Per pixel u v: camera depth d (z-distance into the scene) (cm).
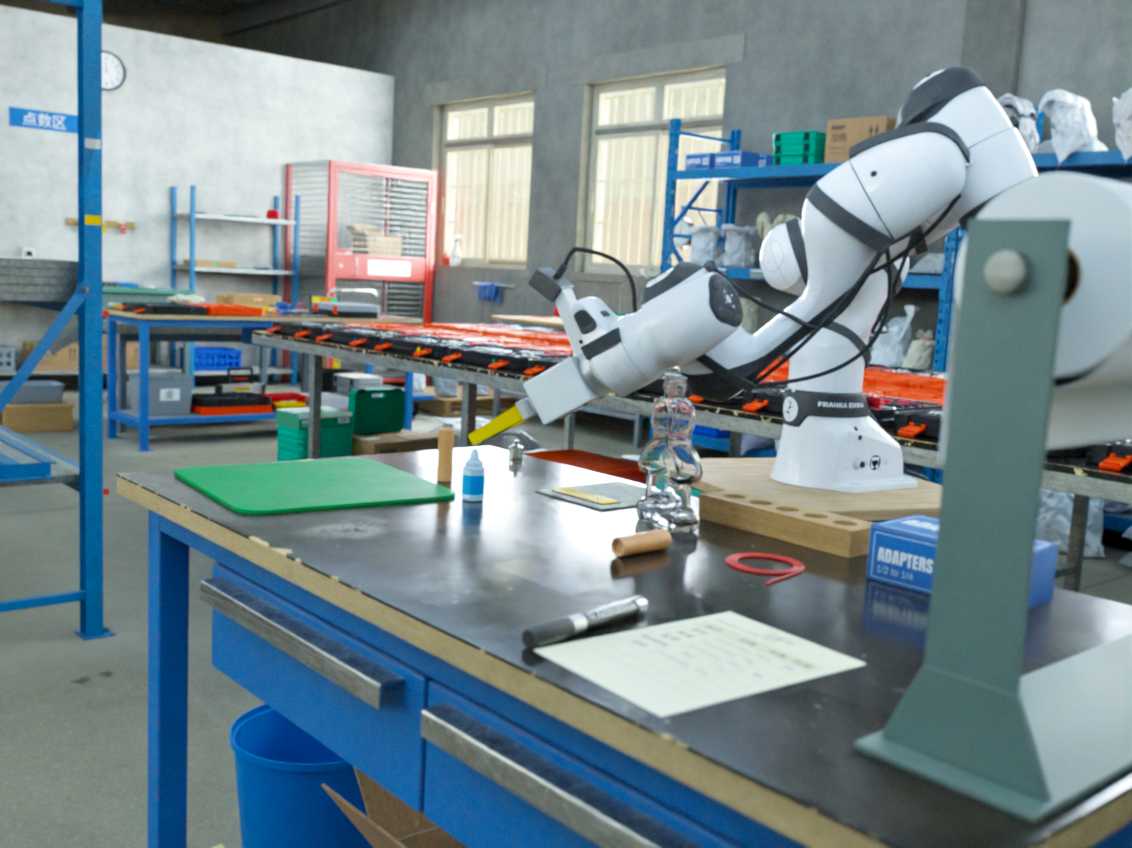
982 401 65.3
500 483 152.2
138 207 903.7
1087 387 85.0
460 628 90.1
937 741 68.5
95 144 299.1
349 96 1011.3
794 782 65.4
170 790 148.3
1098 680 84.4
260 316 645.4
